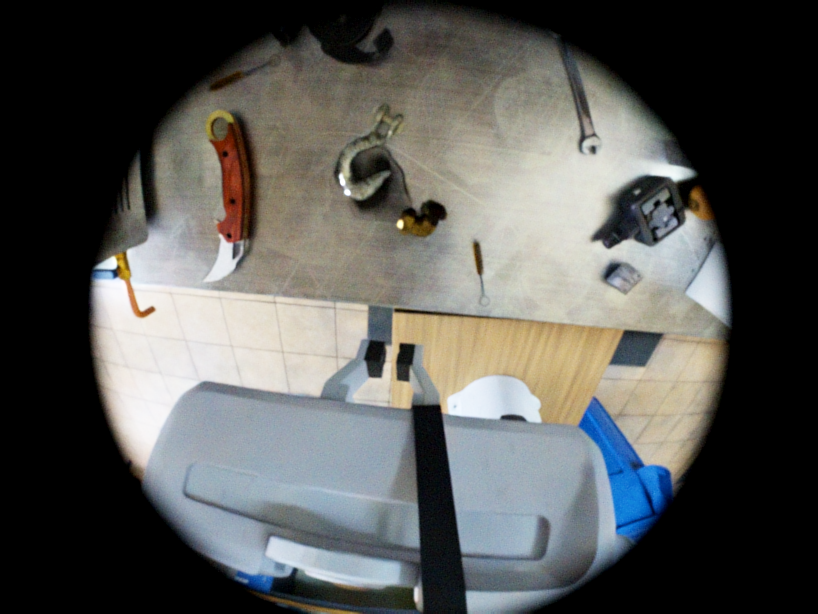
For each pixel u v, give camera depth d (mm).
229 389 129
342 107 263
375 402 1653
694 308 357
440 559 77
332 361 1516
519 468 105
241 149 271
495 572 78
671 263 328
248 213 308
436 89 254
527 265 337
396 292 359
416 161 287
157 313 1402
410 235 324
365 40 233
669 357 1459
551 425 118
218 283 358
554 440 112
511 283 349
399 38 232
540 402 560
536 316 370
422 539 82
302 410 122
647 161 273
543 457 108
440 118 267
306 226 322
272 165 290
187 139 273
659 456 1922
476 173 291
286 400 126
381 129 273
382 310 1356
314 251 336
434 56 239
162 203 307
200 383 131
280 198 307
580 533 85
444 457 105
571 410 570
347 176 282
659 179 262
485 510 95
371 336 1428
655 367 1494
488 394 503
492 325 477
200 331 1449
